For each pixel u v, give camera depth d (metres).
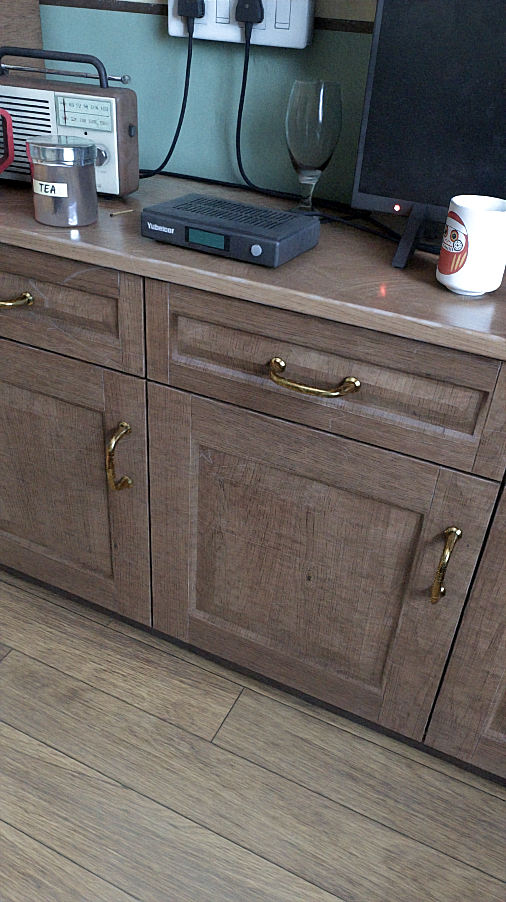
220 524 1.028
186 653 1.283
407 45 0.817
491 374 0.745
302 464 0.910
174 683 1.226
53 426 1.084
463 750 1.030
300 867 0.979
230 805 1.047
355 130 1.071
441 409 0.790
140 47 1.155
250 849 0.995
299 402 0.866
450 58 0.804
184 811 1.035
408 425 0.818
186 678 1.236
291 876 0.968
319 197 1.144
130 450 1.034
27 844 0.981
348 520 0.922
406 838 1.022
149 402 0.973
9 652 1.262
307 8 0.984
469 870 0.990
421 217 0.887
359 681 1.059
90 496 1.127
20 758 1.089
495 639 0.908
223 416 0.928
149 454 1.021
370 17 0.992
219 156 1.185
